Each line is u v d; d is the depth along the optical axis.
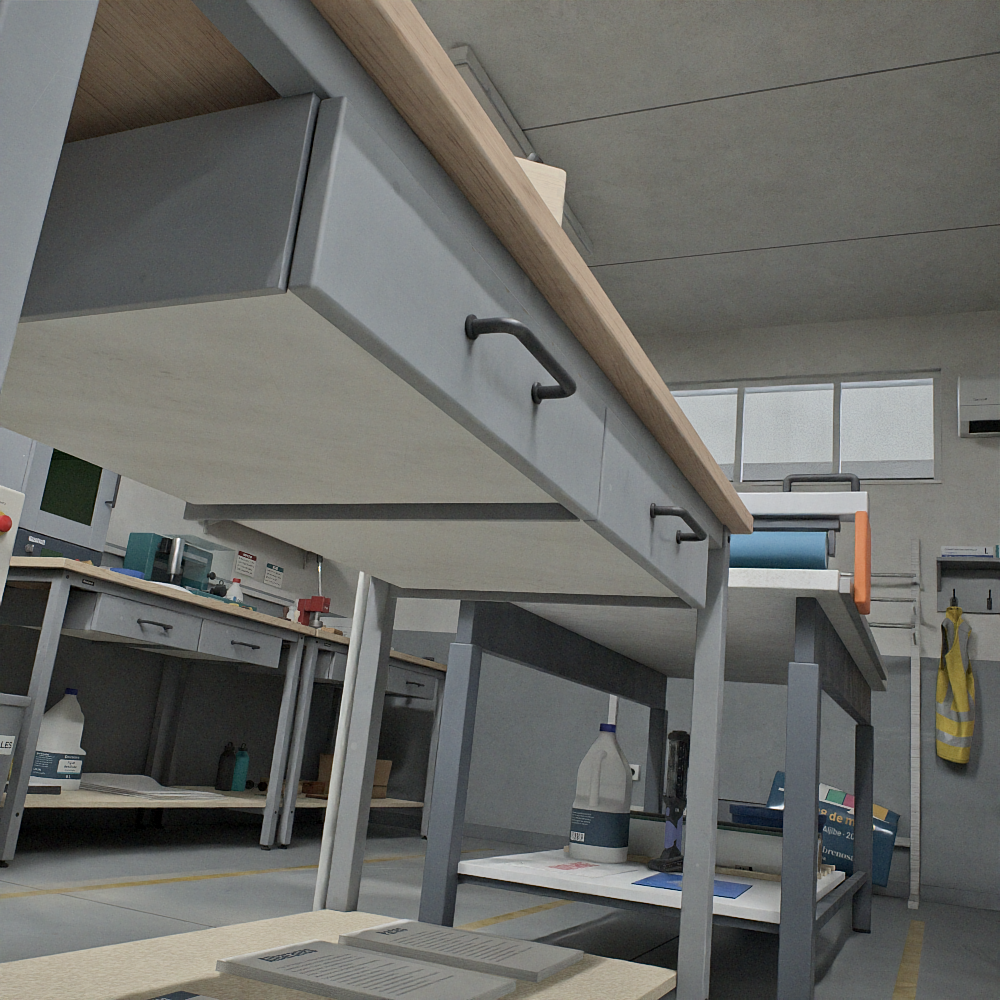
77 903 2.433
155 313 0.614
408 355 0.621
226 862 3.476
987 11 3.300
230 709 4.874
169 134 0.603
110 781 3.823
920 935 3.469
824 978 2.499
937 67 3.581
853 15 3.384
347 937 1.393
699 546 1.368
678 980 1.427
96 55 0.615
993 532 4.994
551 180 0.966
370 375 0.680
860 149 4.090
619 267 5.276
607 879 2.181
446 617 6.070
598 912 3.241
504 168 0.706
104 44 0.604
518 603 2.517
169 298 0.563
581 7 3.485
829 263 5.006
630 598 1.442
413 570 1.411
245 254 0.549
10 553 2.598
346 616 5.837
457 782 2.206
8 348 0.362
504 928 2.750
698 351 5.899
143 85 0.640
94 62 0.622
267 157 0.563
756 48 3.589
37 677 2.964
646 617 2.522
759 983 2.354
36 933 2.060
